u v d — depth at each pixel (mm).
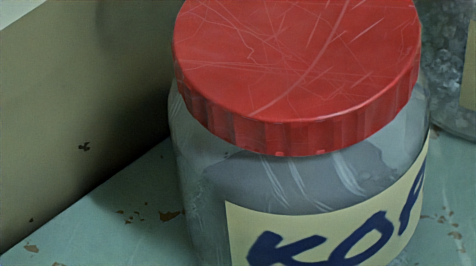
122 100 474
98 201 483
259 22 378
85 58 445
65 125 461
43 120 451
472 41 424
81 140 473
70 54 438
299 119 352
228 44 375
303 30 373
